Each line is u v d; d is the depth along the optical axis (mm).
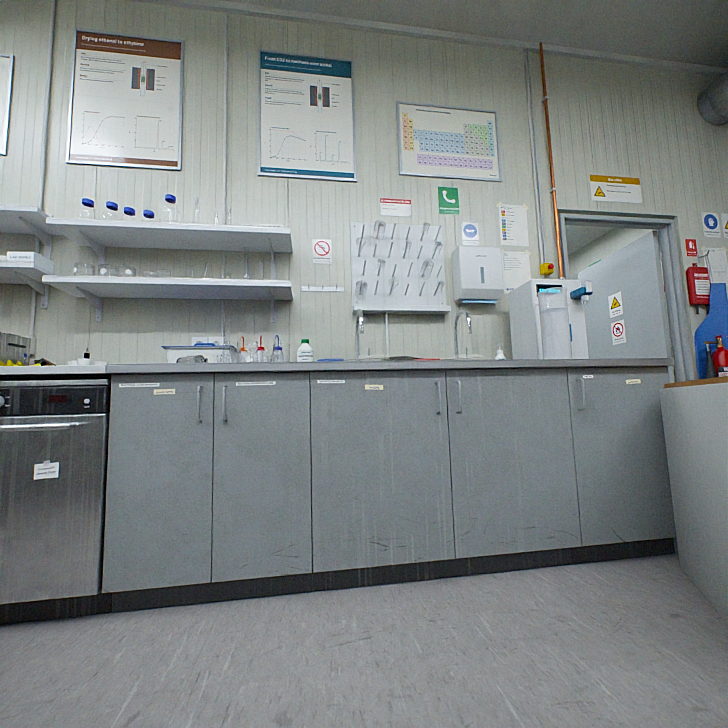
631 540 1513
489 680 910
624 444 1556
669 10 2371
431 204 2336
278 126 2232
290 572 1302
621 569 1477
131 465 1263
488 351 2285
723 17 2425
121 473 1256
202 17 2240
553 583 1380
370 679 925
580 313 1997
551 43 2568
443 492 1417
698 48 2637
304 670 963
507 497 1453
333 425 1381
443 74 2453
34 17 2087
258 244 2025
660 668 934
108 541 1227
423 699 858
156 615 1242
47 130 2027
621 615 1166
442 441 1438
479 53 2514
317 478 1351
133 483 1258
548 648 1021
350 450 1381
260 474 1323
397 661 987
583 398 1513
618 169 2584
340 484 1362
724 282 2615
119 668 991
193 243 1990
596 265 3317
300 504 1333
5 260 1692
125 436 1270
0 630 1182
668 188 2632
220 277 2086
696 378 2503
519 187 2447
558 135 2539
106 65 2114
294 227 2184
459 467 1437
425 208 2326
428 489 1409
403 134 2354
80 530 1204
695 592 1289
